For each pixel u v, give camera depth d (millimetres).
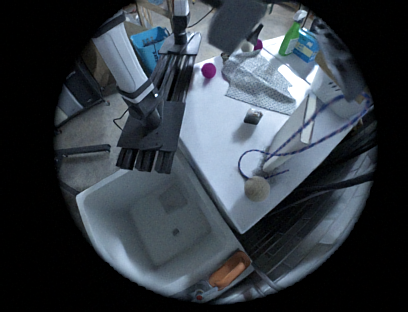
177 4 511
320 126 553
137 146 430
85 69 1473
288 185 442
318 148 507
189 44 694
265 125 541
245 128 531
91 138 1549
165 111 494
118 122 1663
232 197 420
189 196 849
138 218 776
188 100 581
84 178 1337
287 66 734
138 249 645
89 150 1329
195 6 3456
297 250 417
